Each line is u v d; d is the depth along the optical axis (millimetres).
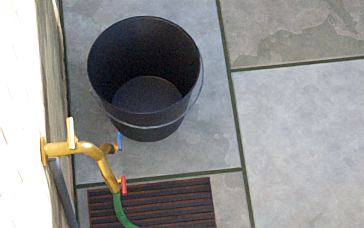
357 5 2859
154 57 2683
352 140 2668
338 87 2740
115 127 2692
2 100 1407
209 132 2683
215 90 2740
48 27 2356
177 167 2638
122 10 2859
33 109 1816
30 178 1659
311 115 2703
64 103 2625
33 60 1908
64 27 2839
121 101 2722
